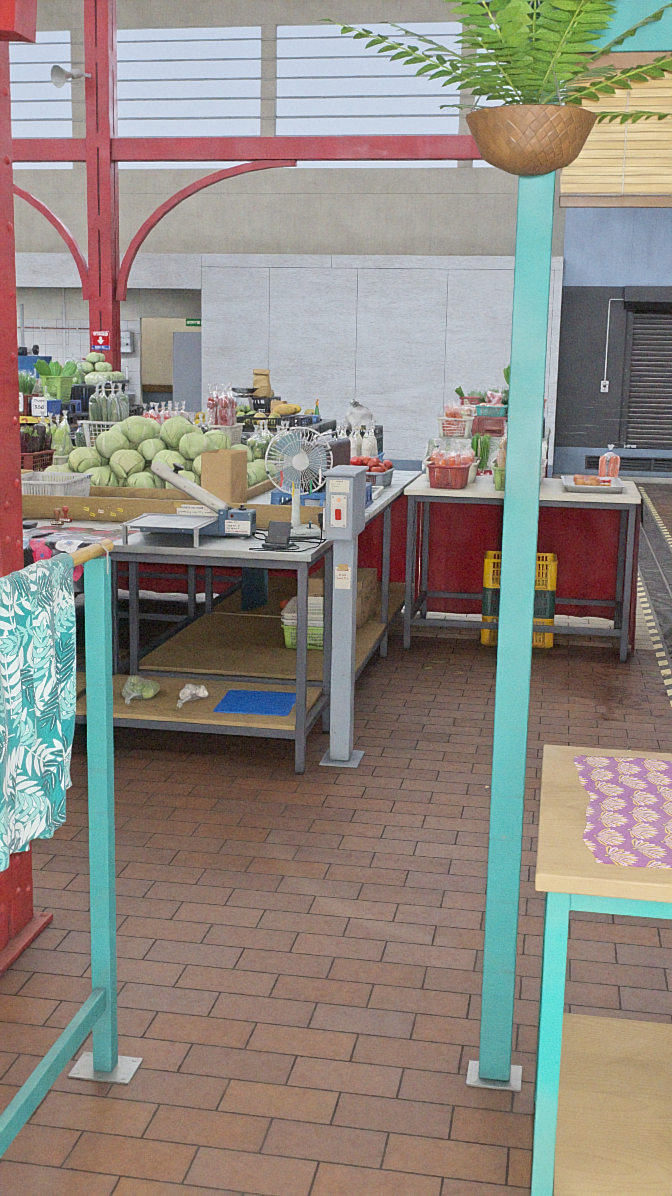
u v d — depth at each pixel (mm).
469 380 16098
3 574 3226
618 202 2472
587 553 7514
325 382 16421
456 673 6407
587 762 2513
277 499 5589
